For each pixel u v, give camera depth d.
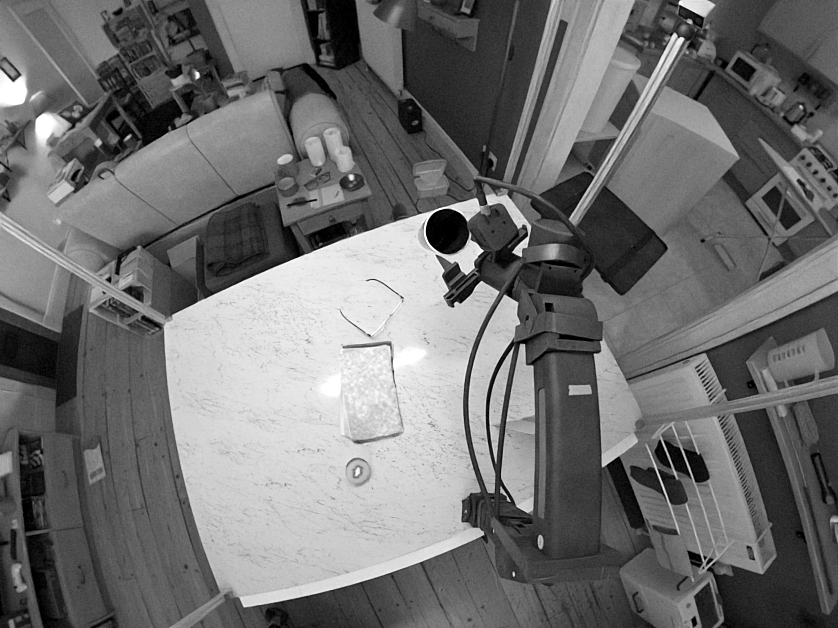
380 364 0.683
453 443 0.643
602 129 1.133
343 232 1.491
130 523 1.125
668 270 1.673
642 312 1.560
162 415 1.366
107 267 1.129
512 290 0.358
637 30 1.645
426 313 0.754
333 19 2.118
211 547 0.542
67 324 1.587
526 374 0.695
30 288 1.315
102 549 1.036
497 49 1.004
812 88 0.977
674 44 0.221
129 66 2.176
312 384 0.693
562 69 0.769
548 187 1.329
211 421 0.657
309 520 0.580
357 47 2.603
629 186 1.450
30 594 0.518
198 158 1.088
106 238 1.157
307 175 1.222
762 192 1.727
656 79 0.278
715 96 1.722
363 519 0.583
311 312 0.760
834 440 0.321
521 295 0.319
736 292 1.619
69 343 1.526
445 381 0.693
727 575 0.643
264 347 0.727
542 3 0.662
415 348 0.722
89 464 1.209
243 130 1.074
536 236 0.297
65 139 1.483
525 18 0.768
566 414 0.234
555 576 0.178
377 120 2.222
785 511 0.445
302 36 2.454
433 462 0.628
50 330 1.463
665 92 1.120
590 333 0.253
